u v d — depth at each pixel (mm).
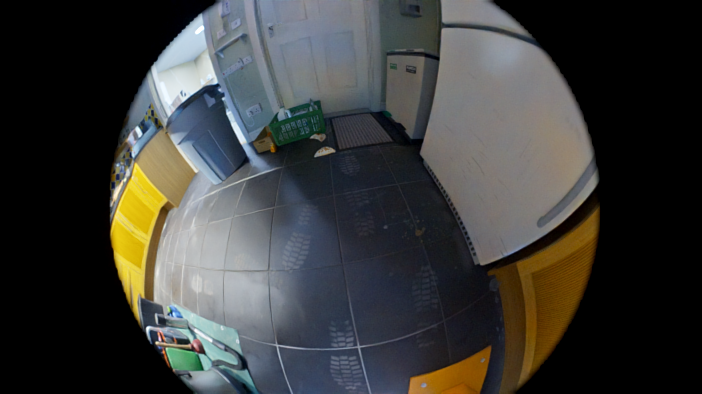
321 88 963
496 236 267
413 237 498
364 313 368
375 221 547
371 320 353
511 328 157
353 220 556
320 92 994
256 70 582
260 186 712
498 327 214
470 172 349
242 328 304
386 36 537
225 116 605
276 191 676
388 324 340
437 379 162
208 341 195
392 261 458
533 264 148
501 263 341
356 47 670
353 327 343
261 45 410
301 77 830
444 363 207
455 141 378
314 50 640
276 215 593
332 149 816
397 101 801
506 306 239
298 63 710
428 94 538
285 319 353
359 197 615
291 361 255
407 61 484
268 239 529
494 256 270
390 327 333
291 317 360
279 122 779
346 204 600
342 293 410
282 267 463
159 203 526
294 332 328
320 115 831
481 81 167
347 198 616
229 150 732
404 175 671
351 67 837
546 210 99
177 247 486
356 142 845
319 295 407
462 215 424
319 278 440
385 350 286
